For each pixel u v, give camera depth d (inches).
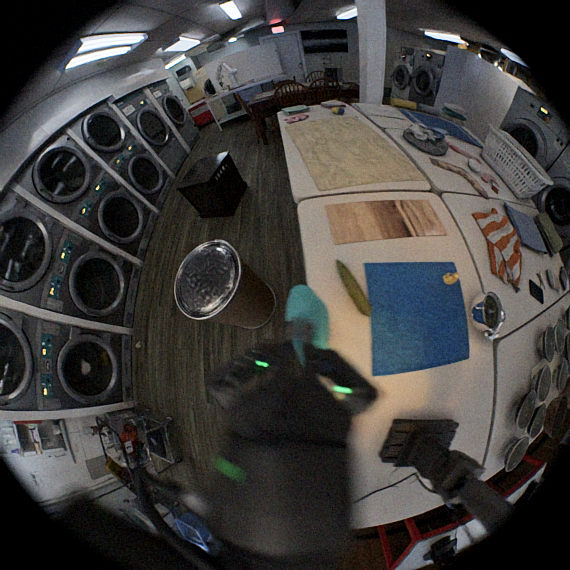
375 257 17.17
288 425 2.96
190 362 53.15
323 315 9.87
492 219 12.63
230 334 53.23
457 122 22.27
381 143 23.02
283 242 59.41
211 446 41.36
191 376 51.40
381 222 18.14
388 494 7.66
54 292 27.17
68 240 33.06
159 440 38.26
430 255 15.57
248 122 111.48
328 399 3.55
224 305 28.02
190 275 31.99
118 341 55.15
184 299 30.54
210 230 70.14
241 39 57.52
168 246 74.89
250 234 63.89
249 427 2.87
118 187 55.71
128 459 20.45
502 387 7.48
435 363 12.03
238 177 67.47
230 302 28.56
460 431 8.11
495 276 11.95
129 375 55.54
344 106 31.48
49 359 20.27
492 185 14.67
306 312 7.55
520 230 10.17
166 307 63.13
